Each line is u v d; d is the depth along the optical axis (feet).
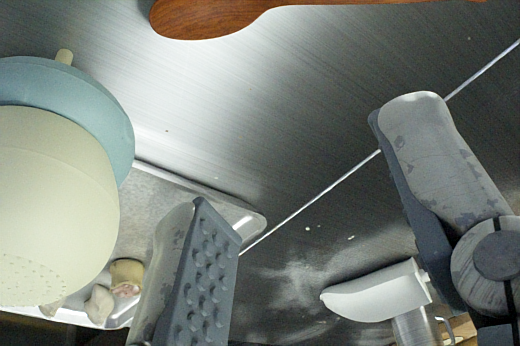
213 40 0.761
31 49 0.710
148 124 0.901
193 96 0.859
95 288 1.422
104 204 0.489
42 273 0.444
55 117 0.491
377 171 1.151
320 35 0.782
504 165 1.222
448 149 0.189
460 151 0.185
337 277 1.689
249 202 1.183
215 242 0.280
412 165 0.191
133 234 1.212
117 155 0.586
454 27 0.800
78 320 1.588
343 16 0.755
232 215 1.202
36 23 0.673
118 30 0.714
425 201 0.173
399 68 0.870
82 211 0.452
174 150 0.977
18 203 0.402
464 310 0.175
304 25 0.761
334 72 0.858
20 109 0.471
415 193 0.180
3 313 4.923
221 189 1.119
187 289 0.234
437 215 0.167
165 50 0.762
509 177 1.282
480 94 0.962
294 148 1.029
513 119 1.053
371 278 1.606
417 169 0.187
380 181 1.192
